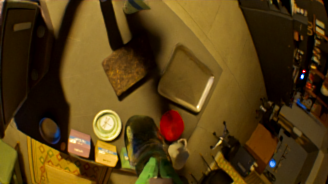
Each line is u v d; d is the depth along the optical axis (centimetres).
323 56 68.8
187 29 42.2
